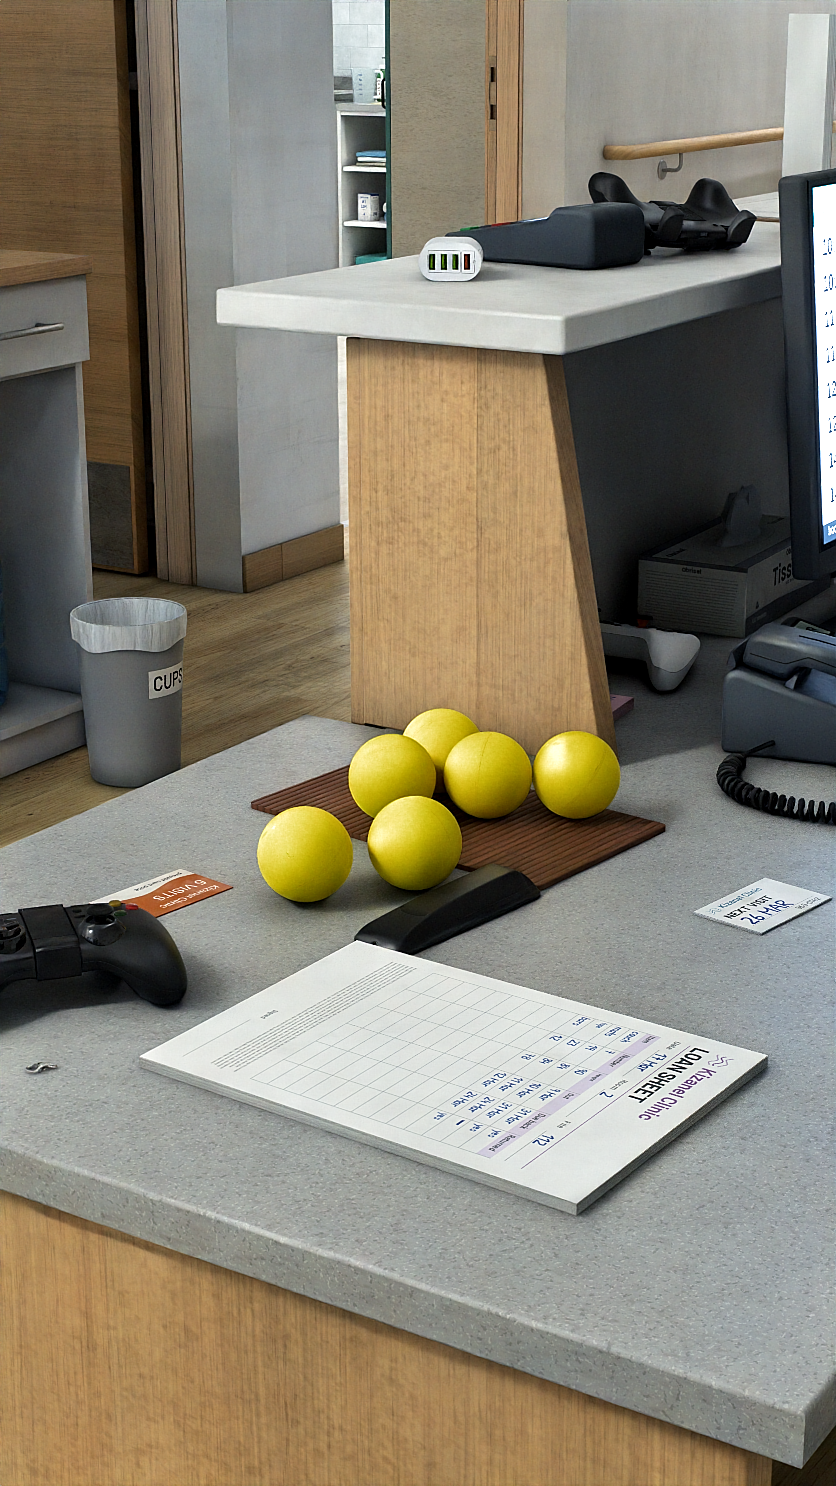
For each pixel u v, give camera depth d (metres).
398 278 1.965
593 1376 1.067
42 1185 1.239
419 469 1.862
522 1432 1.113
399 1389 1.150
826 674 1.897
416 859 1.562
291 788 1.791
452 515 1.857
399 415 1.859
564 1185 1.187
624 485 2.257
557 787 1.689
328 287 1.907
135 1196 1.202
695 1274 1.117
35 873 1.632
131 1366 1.253
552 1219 1.168
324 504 5.611
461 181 6.737
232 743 4.306
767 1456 1.026
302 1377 1.184
